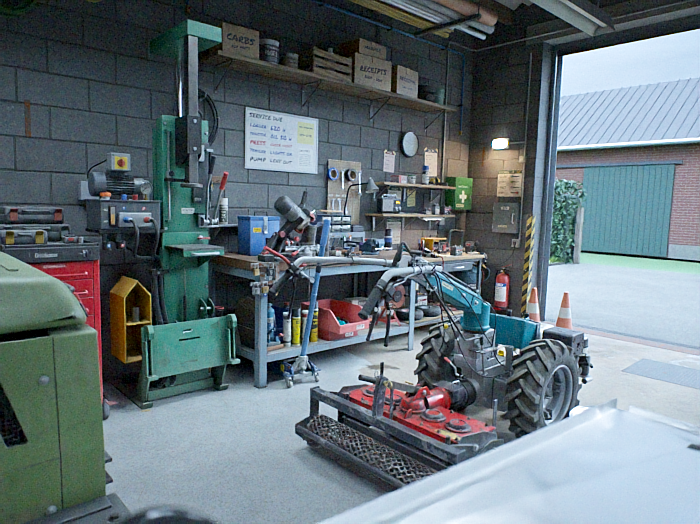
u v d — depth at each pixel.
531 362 2.603
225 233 4.038
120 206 2.929
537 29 5.348
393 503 0.576
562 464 0.692
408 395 2.476
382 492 2.254
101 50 3.311
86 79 3.270
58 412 1.283
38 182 3.145
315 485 2.296
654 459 0.712
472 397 2.700
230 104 3.953
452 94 5.742
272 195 4.288
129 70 3.433
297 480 2.334
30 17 3.030
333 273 3.828
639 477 0.663
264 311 3.442
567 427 0.796
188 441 2.684
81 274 2.655
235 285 4.138
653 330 5.544
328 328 3.894
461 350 2.555
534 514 0.576
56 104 3.167
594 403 3.370
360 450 2.320
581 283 9.060
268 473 2.387
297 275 2.240
